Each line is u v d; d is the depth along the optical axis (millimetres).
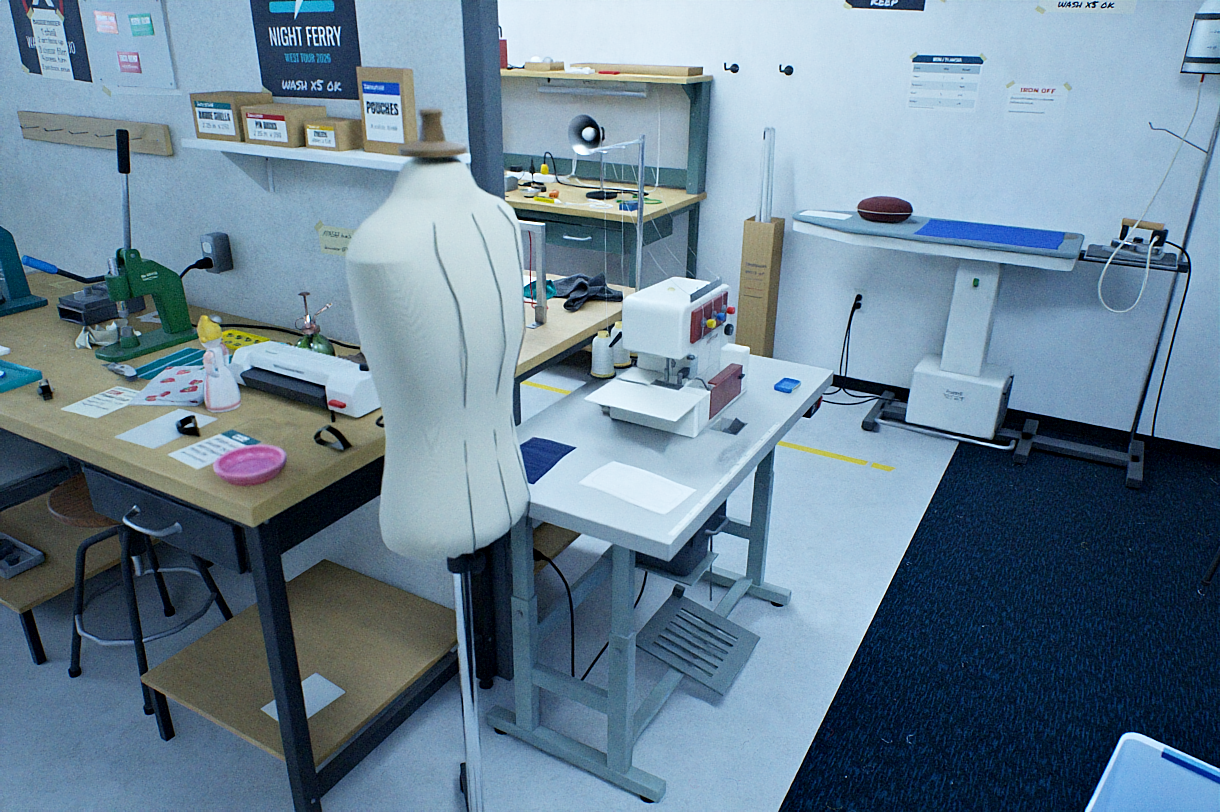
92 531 2751
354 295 1269
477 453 1421
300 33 2012
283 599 1667
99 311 2394
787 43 3947
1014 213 3721
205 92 2070
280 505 1571
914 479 3514
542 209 4064
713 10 4061
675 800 2069
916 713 2332
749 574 2763
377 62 1931
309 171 2148
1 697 2366
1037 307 3801
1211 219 3384
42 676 2442
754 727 2283
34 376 2014
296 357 1944
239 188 2296
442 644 2267
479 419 1402
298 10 1992
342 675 2159
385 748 2210
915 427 3760
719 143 4264
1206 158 3252
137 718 2298
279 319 2396
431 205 1269
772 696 2387
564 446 2048
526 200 4141
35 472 3112
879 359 4232
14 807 2039
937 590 2834
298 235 2245
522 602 2044
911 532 3152
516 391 2211
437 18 1815
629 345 2129
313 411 1880
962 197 3801
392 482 1415
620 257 4761
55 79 2531
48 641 2577
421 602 2429
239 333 2318
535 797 2074
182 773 2133
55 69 2513
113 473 1787
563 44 4499
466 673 1679
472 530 1440
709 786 2107
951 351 3718
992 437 3720
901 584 2863
